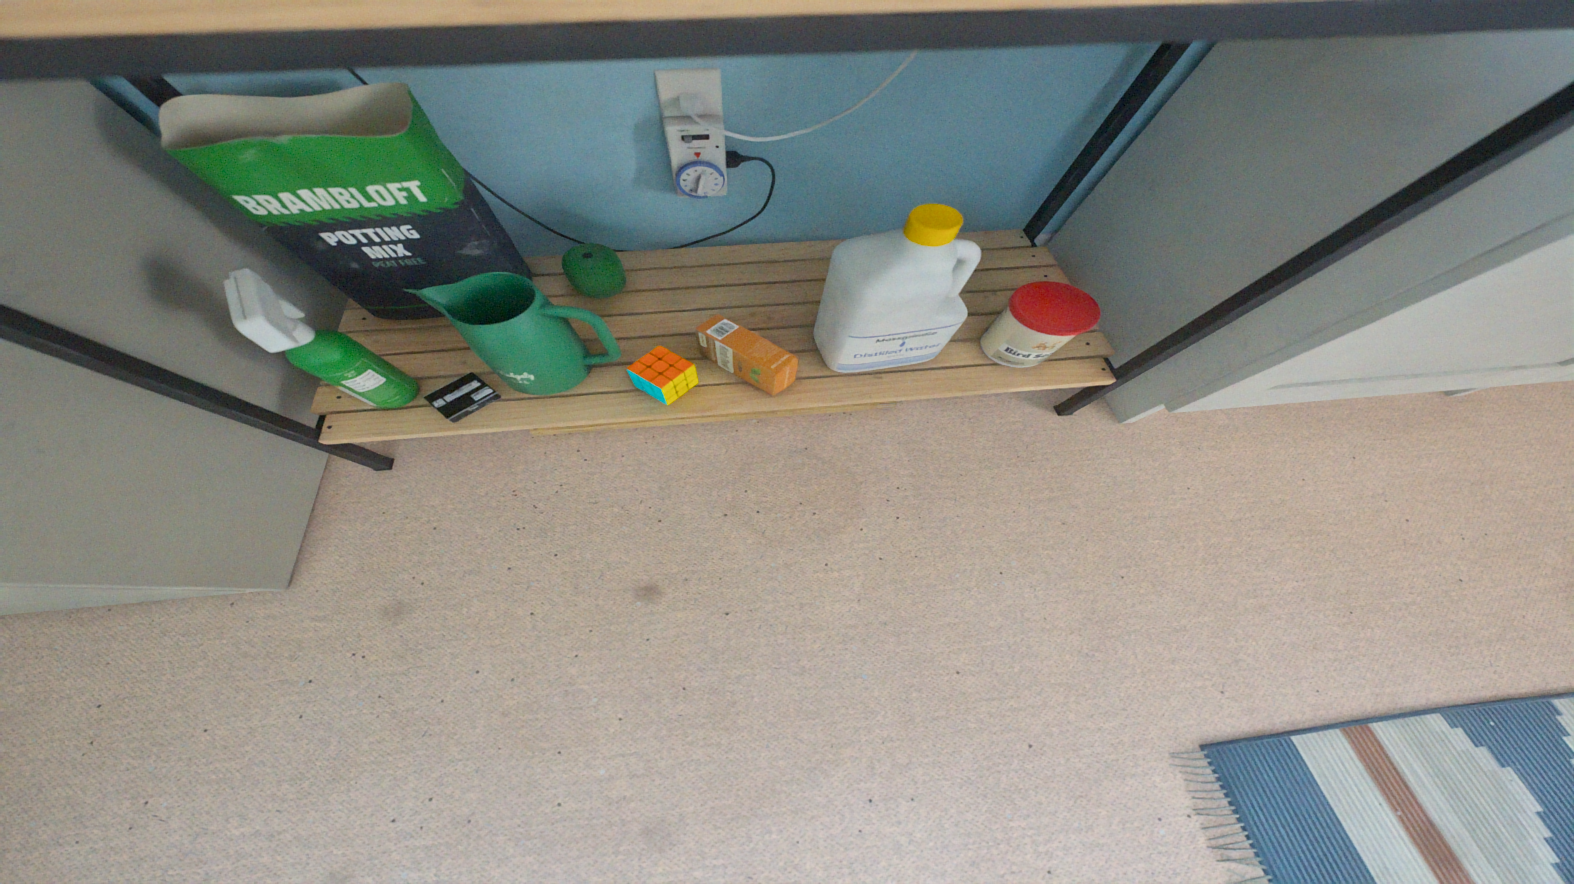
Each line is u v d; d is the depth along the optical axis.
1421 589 0.657
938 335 0.592
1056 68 0.595
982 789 0.543
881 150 0.683
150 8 0.185
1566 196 0.354
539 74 0.545
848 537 0.683
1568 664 0.614
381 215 0.518
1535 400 0.812
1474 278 0.403
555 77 0.550
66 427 0.443
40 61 0.199
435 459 0.733
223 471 0.575
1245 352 0.581
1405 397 0.812
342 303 0.799
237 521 0.583
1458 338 0.545
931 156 0.701
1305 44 0.487
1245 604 0.645
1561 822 0.531
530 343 0.529
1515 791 0.545
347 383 0.546
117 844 0.511
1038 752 0.561
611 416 0.621
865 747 0.561
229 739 0.557
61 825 0.518
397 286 0.621
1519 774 0.552
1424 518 0.707
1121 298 0.744
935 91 0.608
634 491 0.712
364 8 0.191
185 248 0.566
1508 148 0.321
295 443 0.676
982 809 0.534
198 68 0.206
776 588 0.647
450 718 0.570
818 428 0.768
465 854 0.510
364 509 0.694
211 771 0.542
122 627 0.614
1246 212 0.560
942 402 0.795
